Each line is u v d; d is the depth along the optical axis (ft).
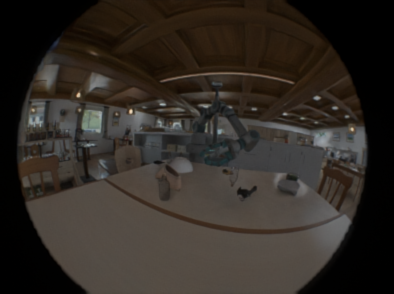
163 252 0.489
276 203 1.081
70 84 4.699
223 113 2.497
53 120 4.880
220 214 1.009
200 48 5.345
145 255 0.431
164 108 20.133
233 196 1.390
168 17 2.293
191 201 1.254
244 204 1.172
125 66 5.691
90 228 0.446
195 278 0.309
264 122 21.604
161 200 1.209
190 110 20.294
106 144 14.323
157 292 0.179
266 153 5.133
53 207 0.306
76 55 1.844
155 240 0.583
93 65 3.804
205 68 7.192
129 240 0.515
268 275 0.209
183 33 3.878
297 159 4.376
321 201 0.709
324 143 10.866
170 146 7.419
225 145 1.714
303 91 4.928
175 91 13.155
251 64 5.432
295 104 7.954
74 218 0.424
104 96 11.392
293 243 0.366
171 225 0.772
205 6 1.644
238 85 10.319
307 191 1.165
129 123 18.466
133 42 3.634
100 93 10.013
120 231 0.568
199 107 22.214
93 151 11.849
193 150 3.436
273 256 0.347
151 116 24.119
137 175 1.886
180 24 2.812
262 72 5.923
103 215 0.660
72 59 1.851
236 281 0.251
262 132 12.566
